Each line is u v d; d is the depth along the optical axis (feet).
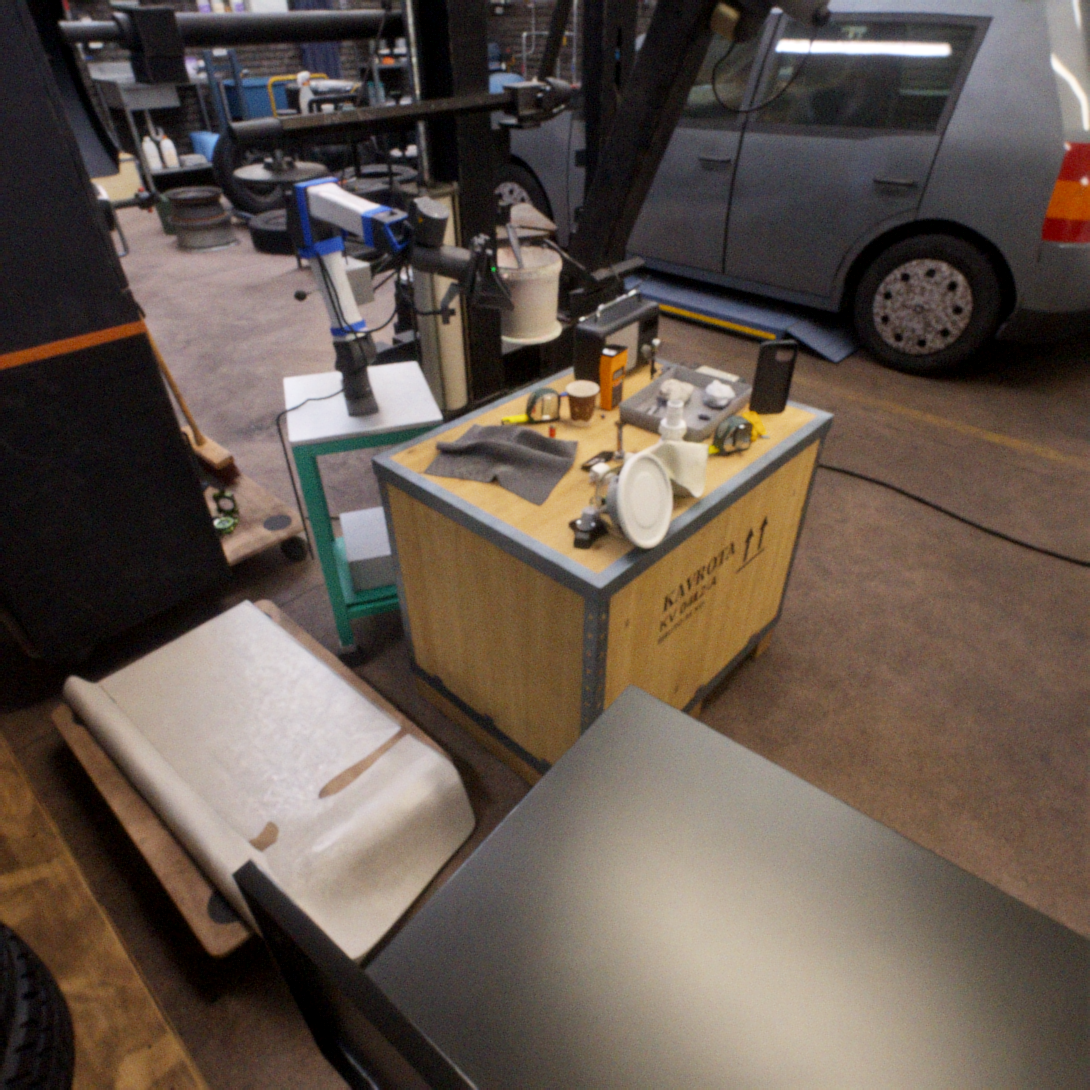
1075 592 7.237
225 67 17.655
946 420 10.148
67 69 12.156
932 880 2.467
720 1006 2.167
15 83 4.352
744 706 6.111
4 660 6.633
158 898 4.868
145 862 5.070
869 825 2.628
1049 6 8.947
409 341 7.285
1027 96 9.115
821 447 5.416
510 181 15.104
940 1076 2.031
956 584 7.348
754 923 2.356
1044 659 6.520
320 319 13.597
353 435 5.198
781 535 5.593
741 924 2.353
